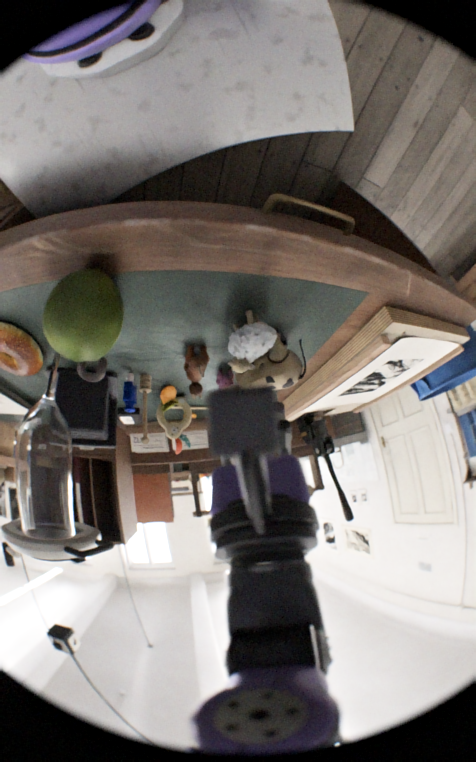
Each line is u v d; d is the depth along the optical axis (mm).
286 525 94
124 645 1138
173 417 582
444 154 386
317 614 59
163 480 1025
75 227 111
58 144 101
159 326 239
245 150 526
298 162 579
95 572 3198
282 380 261
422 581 1263
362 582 2212
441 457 1587
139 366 309
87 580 2919
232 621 63
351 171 599
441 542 1277
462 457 1342
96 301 127
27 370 198
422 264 432
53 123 70
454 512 1257
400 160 503
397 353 349
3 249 90
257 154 545
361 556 2421
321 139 482
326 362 408
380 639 961
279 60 67
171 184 604
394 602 1475
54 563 2843
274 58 65
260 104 129
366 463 2677
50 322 113
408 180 584
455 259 1014
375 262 192
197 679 733
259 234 157
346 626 1512
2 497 3032
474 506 1062
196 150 179
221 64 72
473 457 1220
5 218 151
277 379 262
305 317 269
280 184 669
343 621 1657
